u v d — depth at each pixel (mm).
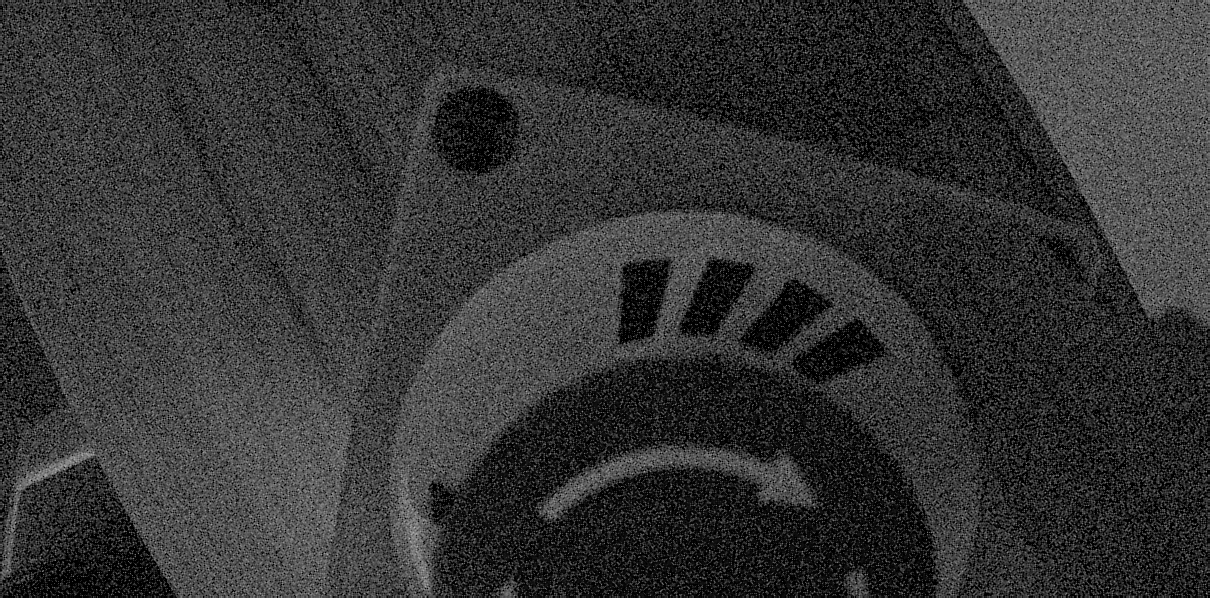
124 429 168
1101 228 144
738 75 150
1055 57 141
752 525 67
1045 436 54
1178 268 144
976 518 91
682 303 90
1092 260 88
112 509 718
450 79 91
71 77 159
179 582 171
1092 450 51
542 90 90
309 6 154
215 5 155
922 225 89
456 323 92
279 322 162
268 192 159
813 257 89
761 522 67
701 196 91
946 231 89
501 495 70
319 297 161
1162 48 139
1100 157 143
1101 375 54
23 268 165
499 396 93
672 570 68
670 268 90
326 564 167
